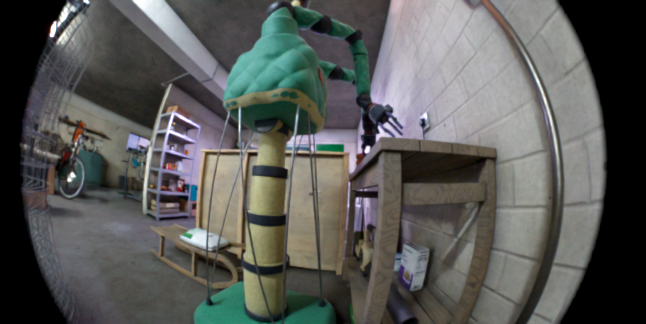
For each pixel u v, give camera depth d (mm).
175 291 553
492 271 222
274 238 486
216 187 1476
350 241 1093
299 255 1270
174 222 1842
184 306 472
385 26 1218
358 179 834
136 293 352
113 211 1190
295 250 1282
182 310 437
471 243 359
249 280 443
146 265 639
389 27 1119
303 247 1278
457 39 376
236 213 1403
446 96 554
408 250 652
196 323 322
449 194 320
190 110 2671
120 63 1129
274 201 513
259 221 477
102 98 1691
